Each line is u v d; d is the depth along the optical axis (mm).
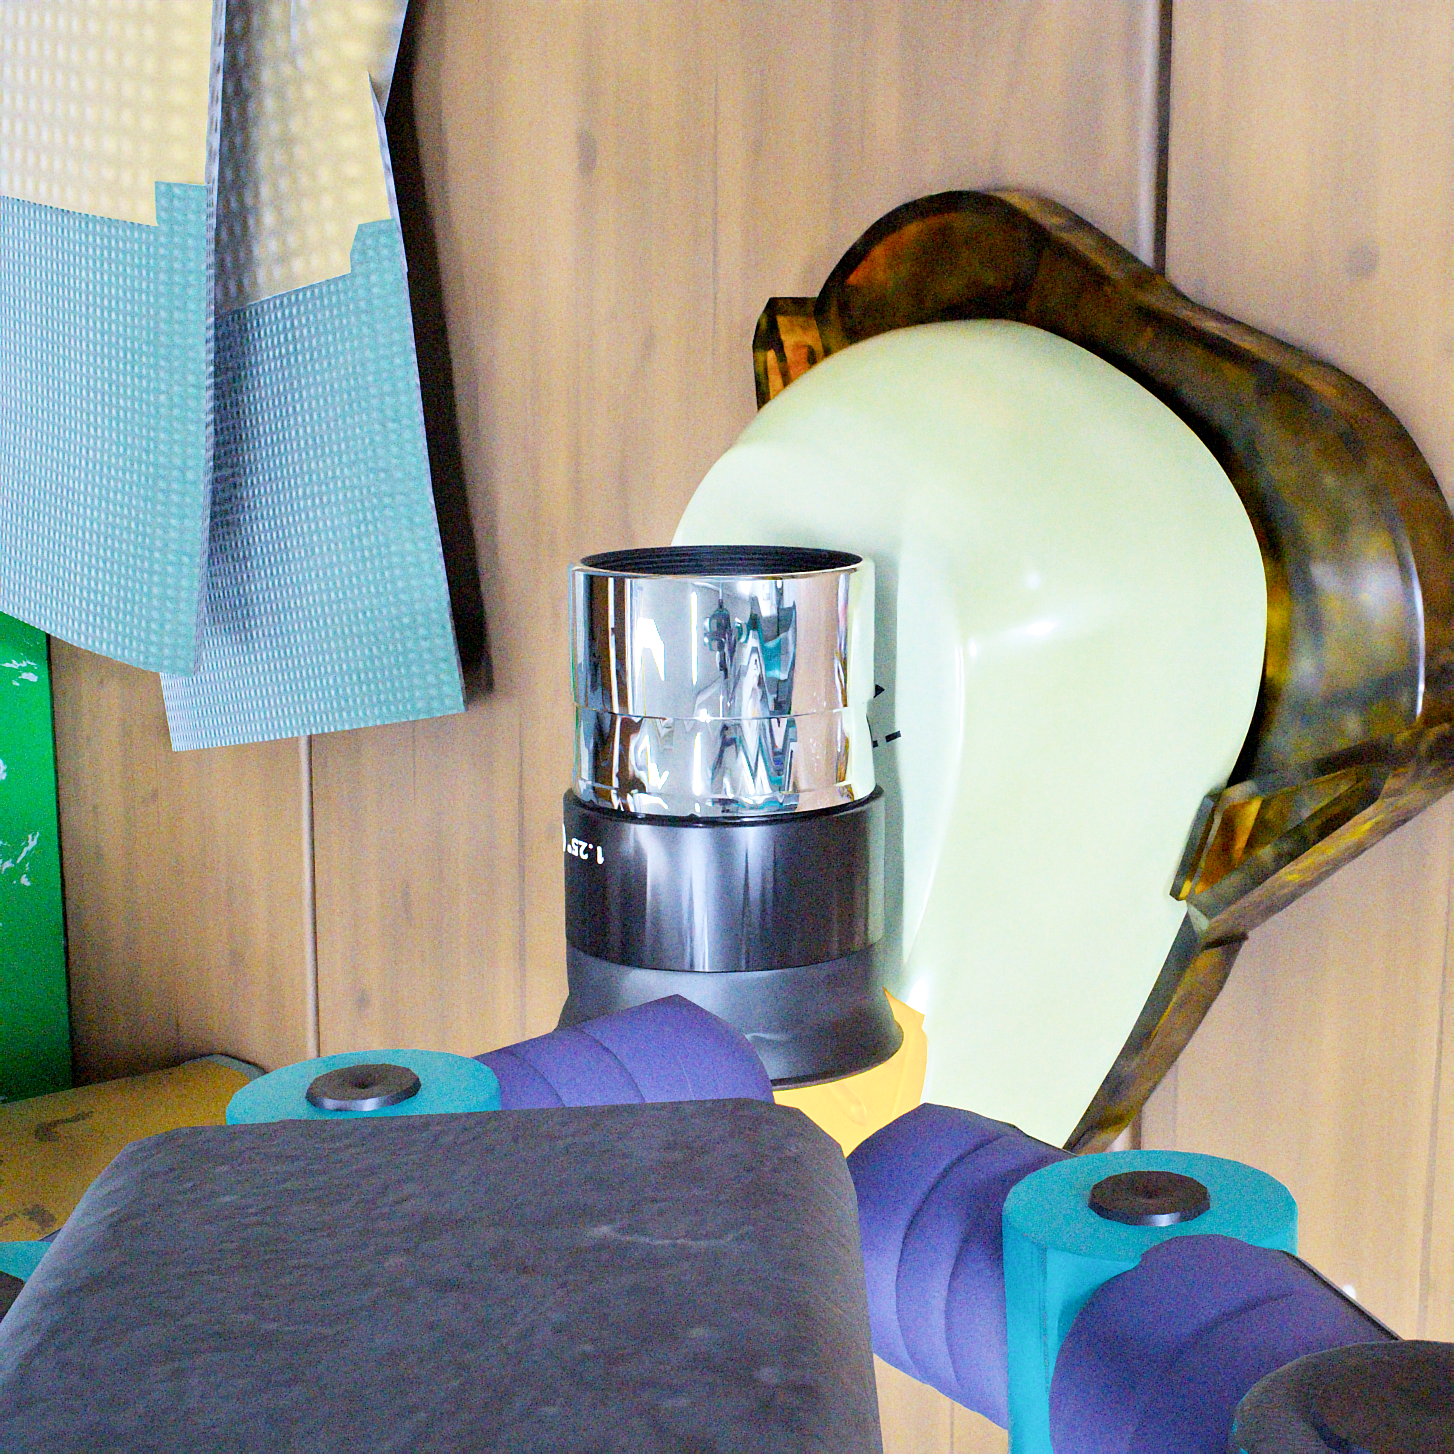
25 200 427
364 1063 136
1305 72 286
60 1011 557
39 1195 448
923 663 274
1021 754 273
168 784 514
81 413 423
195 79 398
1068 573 272
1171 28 304
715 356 370
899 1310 144
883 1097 303
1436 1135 288
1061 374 291
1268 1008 304
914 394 289
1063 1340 132
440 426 426
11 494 442
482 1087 132
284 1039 488
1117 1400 123
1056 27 313
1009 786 275
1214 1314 123
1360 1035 294
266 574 431
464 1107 129
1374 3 278
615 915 262
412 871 447
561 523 403
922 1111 152
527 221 401
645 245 379
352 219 409
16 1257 111
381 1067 134
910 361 294
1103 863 285
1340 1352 117
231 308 429
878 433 286
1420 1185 290
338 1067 135
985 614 271
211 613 448
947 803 274
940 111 330
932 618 272
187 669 418
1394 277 280
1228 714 284
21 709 545
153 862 523
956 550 274
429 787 440
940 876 278
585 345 393
